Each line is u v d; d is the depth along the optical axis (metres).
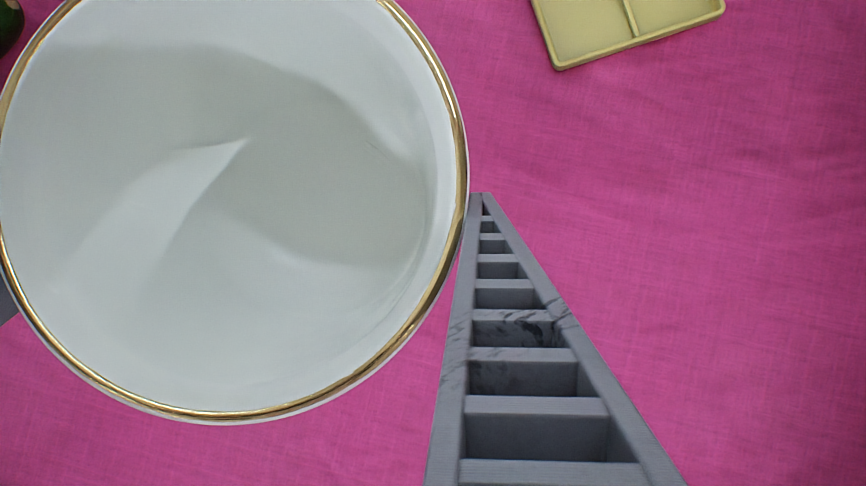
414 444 0.507
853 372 0.481
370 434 0.510
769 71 0.502
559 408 0.067
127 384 0.130
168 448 0.524
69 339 0.131
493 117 0.519
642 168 0.505
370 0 0.129
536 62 0.519
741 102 0.502
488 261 0.106
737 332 0.490
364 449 0.510
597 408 0.067
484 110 0.520
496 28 0.524
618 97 0.511
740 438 0.485
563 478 0.057
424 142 0.163
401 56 0.134
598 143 0.510
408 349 0.512
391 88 0.164
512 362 0.077
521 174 0.514
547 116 0.515
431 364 0.510
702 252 0.497
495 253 0.116
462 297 0.092
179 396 0.131
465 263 0.105
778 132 0.498
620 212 0.505
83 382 0.535
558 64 0.503
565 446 0.068
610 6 0.513
